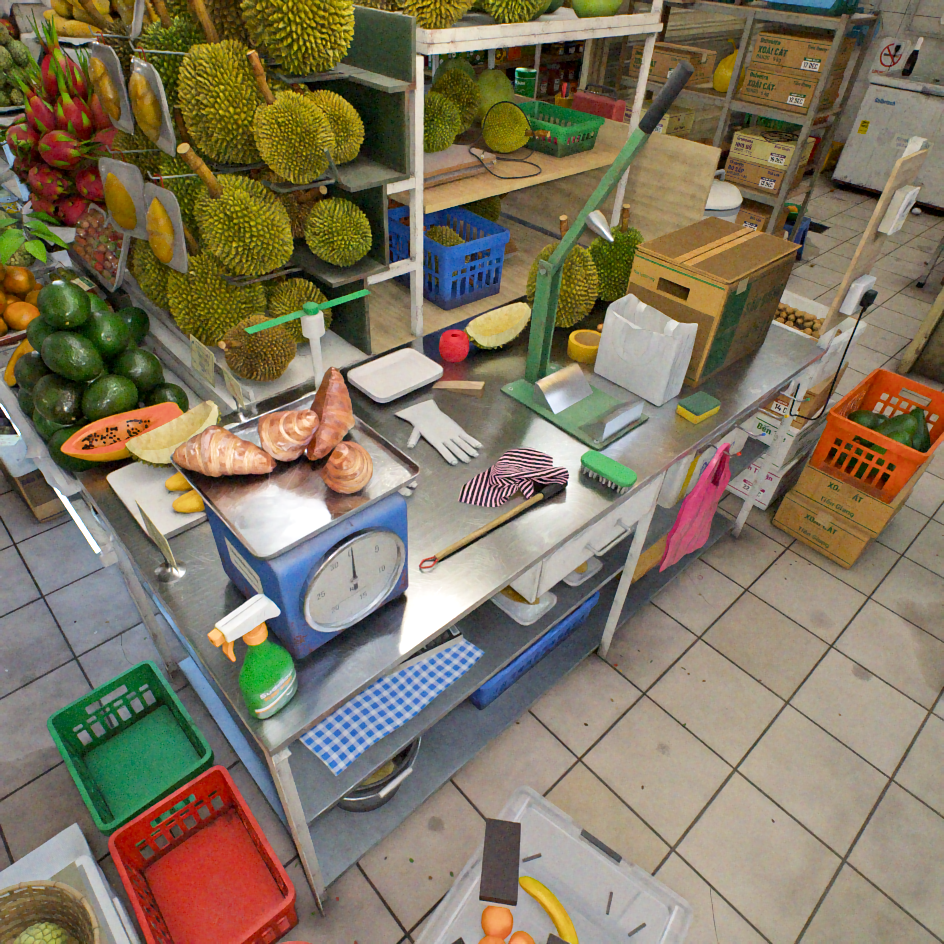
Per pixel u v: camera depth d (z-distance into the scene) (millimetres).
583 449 1491
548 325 1590
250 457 947
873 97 5259
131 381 1457
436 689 1435
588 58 3912
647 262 1651
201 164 1345
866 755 1804
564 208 2513
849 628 2130
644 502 1492
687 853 1594
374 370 1675
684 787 1716
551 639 1830
